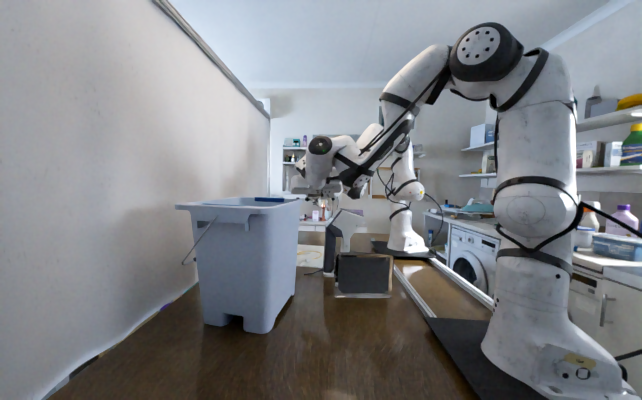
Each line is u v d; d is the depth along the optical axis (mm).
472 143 2555
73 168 463
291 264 755
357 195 1105
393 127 608
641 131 1200
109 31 518
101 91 506
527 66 436
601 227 1349
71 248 464
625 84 1402
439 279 967
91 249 500
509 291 465
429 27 1715
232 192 1196
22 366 385
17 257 376
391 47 1976
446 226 2728
